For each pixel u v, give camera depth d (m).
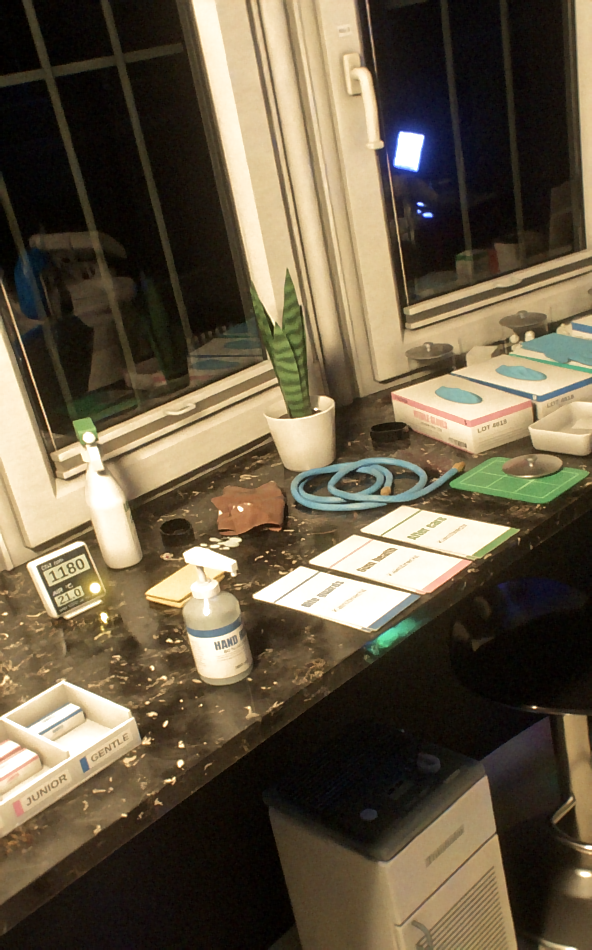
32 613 1.698
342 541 1.754
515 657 2.164
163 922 1.988
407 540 1.716
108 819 1.231
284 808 1.892
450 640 2.147
